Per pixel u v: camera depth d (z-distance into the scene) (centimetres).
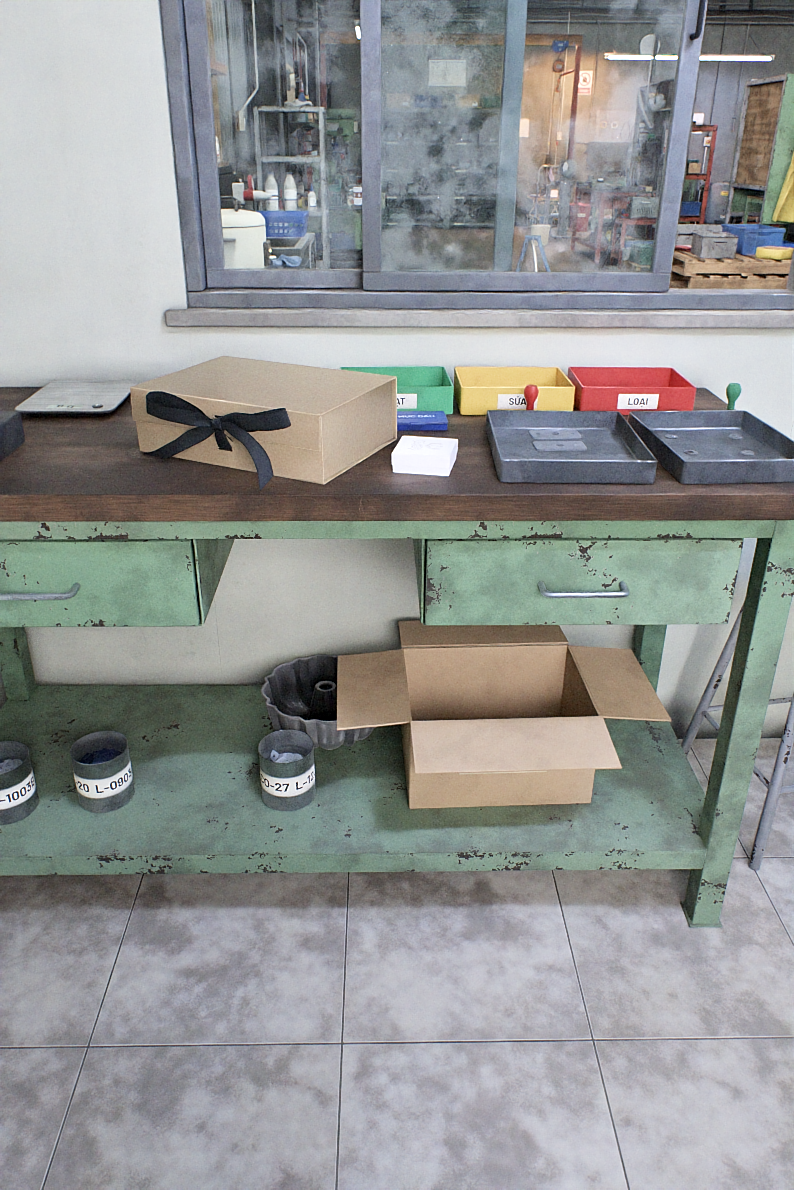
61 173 157.8
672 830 159.5
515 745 150.6
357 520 123.3
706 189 1034.2
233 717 190.1
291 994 149.4
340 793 168.1
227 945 158.4
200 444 131.8
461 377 170.1
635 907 166.9
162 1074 136.4
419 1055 139.5
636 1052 140.2
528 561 129.8
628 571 130.9
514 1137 128.1
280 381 135.7
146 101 153.1
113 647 200.6
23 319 168.7
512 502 122.5
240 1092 133.9
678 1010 147.0
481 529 127.5
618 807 165.0
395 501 122.1
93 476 127.4
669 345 173.1
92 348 171.3
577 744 150.9
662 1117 130.8
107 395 161.1
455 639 181.8
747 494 122.7
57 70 150.8
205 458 132.5
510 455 135.9
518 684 184.0
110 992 149.5
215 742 182.2
